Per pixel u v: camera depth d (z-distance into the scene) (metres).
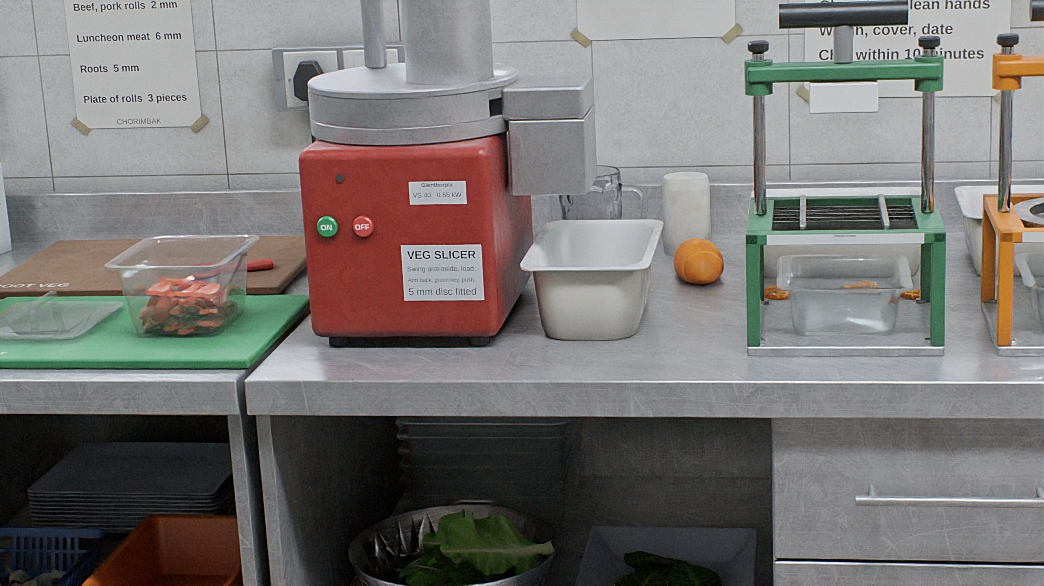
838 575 2.086
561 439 2.866
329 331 2.210
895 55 2.651
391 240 2.165
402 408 2.092
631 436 2.847
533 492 2.817
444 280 2.168
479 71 2.177
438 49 2.155
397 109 2.137
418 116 2.139
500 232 2.197
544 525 2.407
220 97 2.830
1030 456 2.013
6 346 2.253
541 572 2.288
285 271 2.551
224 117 2.837
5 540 2.726
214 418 2.949
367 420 2.616
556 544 2.332
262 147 2.841
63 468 2.798
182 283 2.314
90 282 2.553
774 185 2.692
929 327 2.150
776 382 2.015
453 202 2.140
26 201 2.884
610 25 2.704
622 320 2.191
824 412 2.015
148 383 2.133
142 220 2.862
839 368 2.049
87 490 2.723
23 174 2.916
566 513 2.725
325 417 2.389
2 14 2.848
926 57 2.079
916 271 2.428
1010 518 2.036
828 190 2.583
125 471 2.797
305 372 2.132
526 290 2.456
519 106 2.191
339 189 2.158
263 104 2.822
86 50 2.841
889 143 2.689
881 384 1.997
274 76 2.740
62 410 2.160
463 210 2.142
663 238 2.616
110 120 2.866
